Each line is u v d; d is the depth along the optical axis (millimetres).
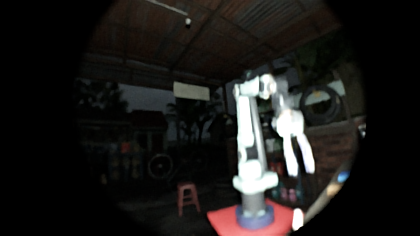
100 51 1968
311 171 1724
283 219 454
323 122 1582
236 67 3074
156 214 1817
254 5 1479
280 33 1962
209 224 1546
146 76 2950
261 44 2060
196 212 1898
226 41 2149
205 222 1600
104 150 7771
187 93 3075
